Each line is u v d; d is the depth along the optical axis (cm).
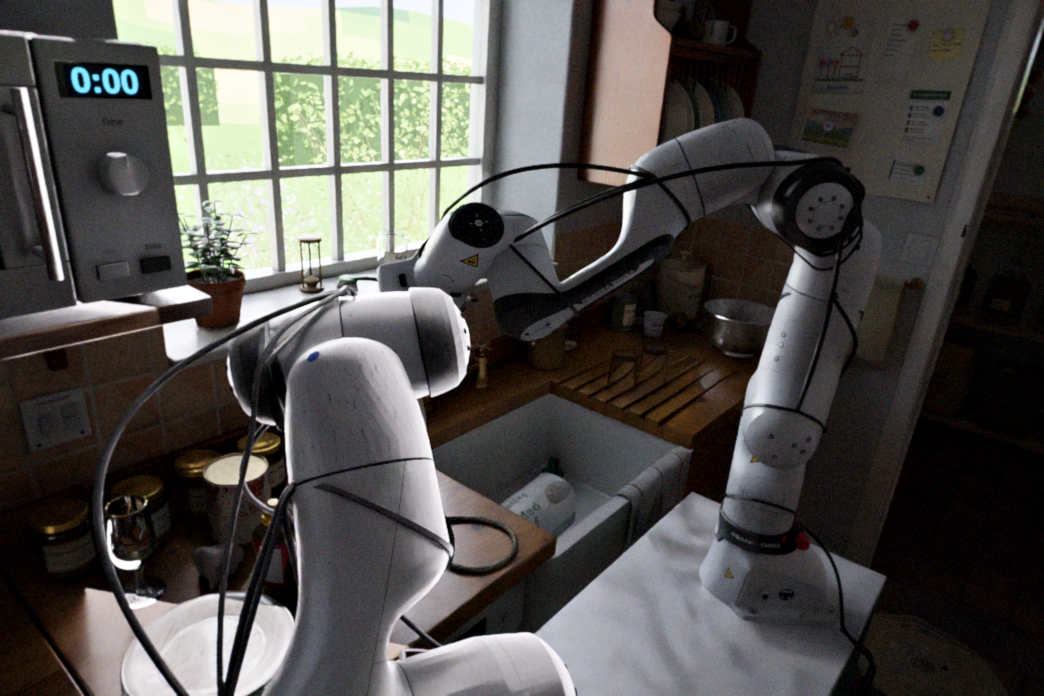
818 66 201.7
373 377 50.9
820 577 109.1
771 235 223.6
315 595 46.6
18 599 99.8
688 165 87.6
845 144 202.4
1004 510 294.2
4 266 63.9
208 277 133.5
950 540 271.1
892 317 199.6
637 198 87.9
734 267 234.5
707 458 177.0
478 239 85.0
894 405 212.3
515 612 117.6
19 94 57.4
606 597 111.2
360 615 45.1
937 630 223.6
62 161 64.9
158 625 90.1
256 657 87.5
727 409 170.6
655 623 106.5
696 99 183.1
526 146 192.5
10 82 60.2
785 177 85.0
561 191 190.6
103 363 108.8
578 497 176.8
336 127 158.1
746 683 96.8
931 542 269.0
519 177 196.9
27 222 64.2
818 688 96.8
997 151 181.6
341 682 43.4
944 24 180.1
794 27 204.1
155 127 70.4
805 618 108.5
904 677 204.4
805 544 106.8
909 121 190.5
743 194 89.0
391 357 53.4
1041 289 342.7
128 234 71.3
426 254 90.7
